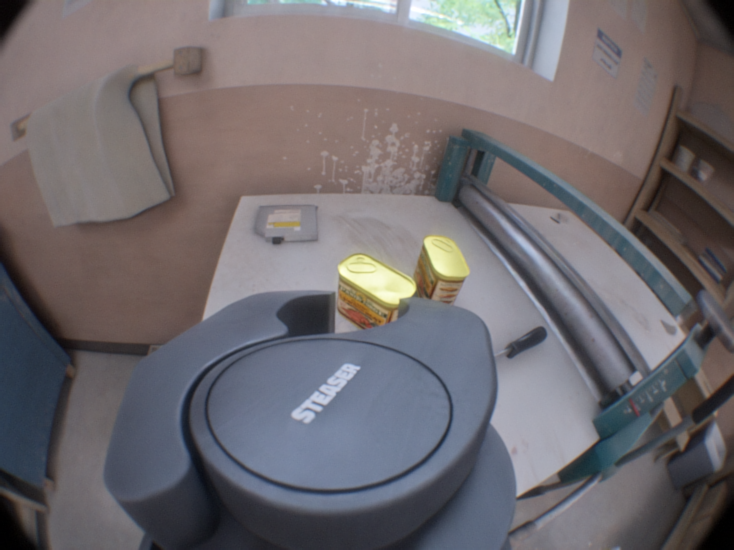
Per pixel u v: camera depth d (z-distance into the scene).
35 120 0.230
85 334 0.858
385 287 0.331
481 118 0.672
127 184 0.456
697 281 0.813
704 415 0.110
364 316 0.351
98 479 0.493
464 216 0.715
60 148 0.324
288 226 0.528
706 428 0.494
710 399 0.110
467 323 0.069
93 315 0.802
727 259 0.562
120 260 0.693
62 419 0.588
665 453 0.645
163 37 0.344
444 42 0.510
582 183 0.910
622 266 0.657
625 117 0.696
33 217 0.439
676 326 0.452
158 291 0.823
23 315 0.472
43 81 0.213
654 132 0.755
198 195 0.649
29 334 0.495
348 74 0.539
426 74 0.567
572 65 0.554
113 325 0.871
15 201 0.356
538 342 0.361
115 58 0.317
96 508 0.382
